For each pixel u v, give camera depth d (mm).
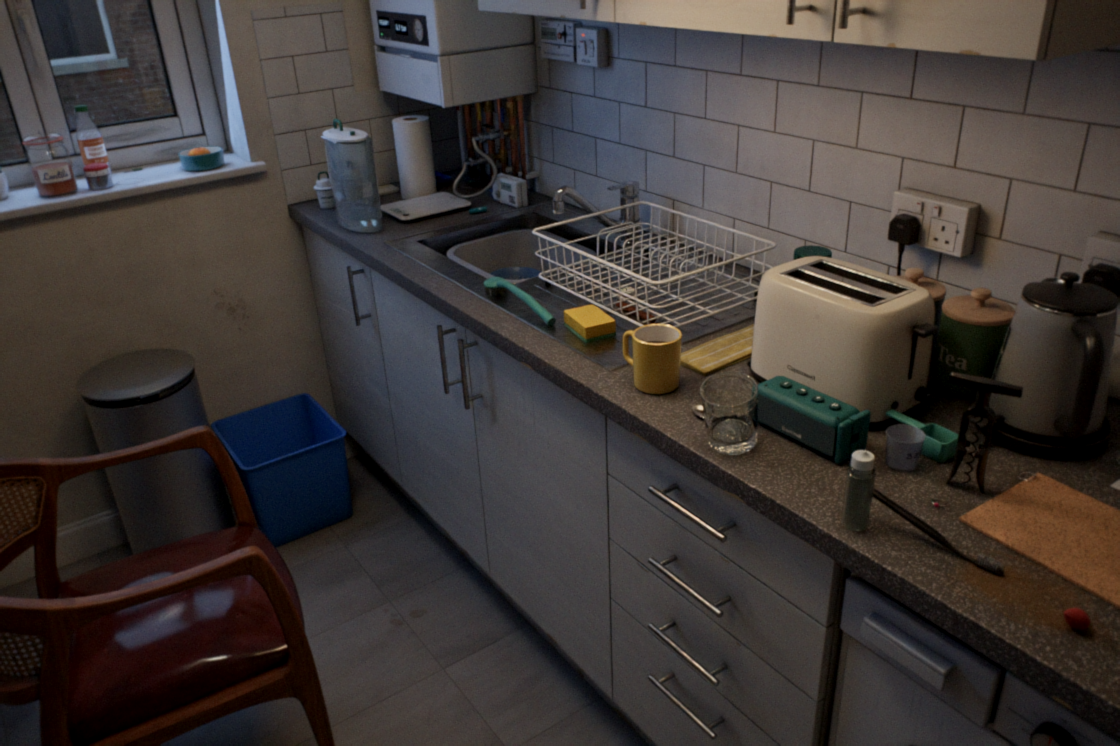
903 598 1065
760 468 1276
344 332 2638
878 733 1246
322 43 2524
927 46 1152
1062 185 1370
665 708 1692
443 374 1998
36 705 2137
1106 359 1220
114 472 2370
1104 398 1248
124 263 2432
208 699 1612
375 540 2649
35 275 2318
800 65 1709
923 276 1623
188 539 1952
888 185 1626
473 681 2138
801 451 1310
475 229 2356
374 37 2546
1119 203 1310
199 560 1859
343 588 2463
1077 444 1258
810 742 1349
